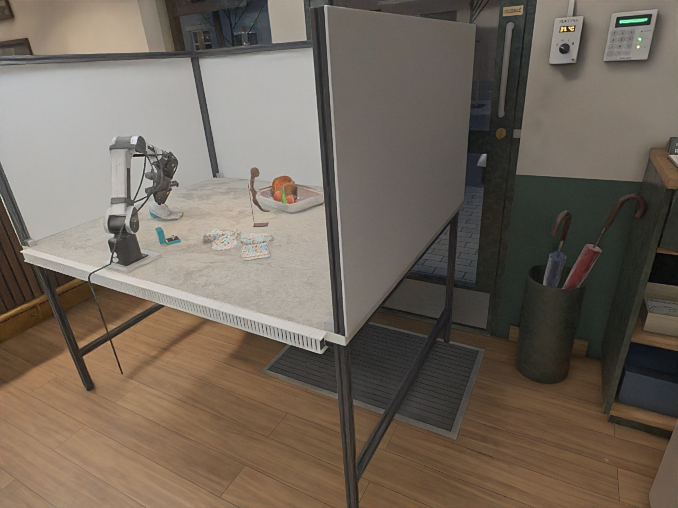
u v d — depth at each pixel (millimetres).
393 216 1130
